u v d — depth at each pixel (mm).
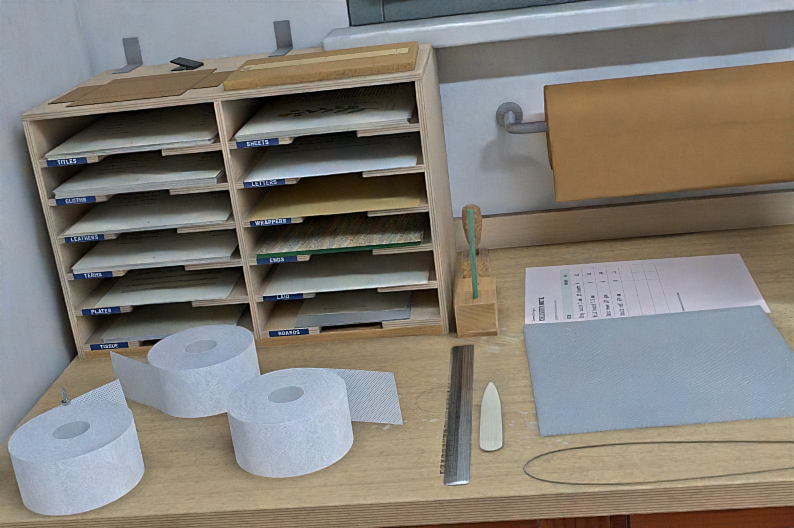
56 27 1478
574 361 1205
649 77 1416
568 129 1404
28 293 1330
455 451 1054
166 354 1220
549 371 1189
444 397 1168
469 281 1368
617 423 1068
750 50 1494
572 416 1093
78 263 1358
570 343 1251
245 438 1047
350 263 1405
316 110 1341
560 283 1443
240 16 1539
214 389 1185
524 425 1089
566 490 967
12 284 1290
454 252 1560
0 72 1303
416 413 1141
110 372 1341
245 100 1368
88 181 1332
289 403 1065
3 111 1303
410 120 1259
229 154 1272
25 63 1373
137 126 1391
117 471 1042
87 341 1390
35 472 1017
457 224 1601
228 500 1020
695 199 1559
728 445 1006
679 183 1413
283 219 1295
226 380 1188
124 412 1091
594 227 1584
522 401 1138
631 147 1404
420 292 1414
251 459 1053
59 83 1473
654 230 1578
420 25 1454
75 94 1365
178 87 1318
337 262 1415
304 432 1034
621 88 1406
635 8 1396
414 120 1257
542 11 1441
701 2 1386
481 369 1223
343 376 1128
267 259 1316
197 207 1366
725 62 1502
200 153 1407
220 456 1103
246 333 1251
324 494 1009
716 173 1404
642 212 1570
